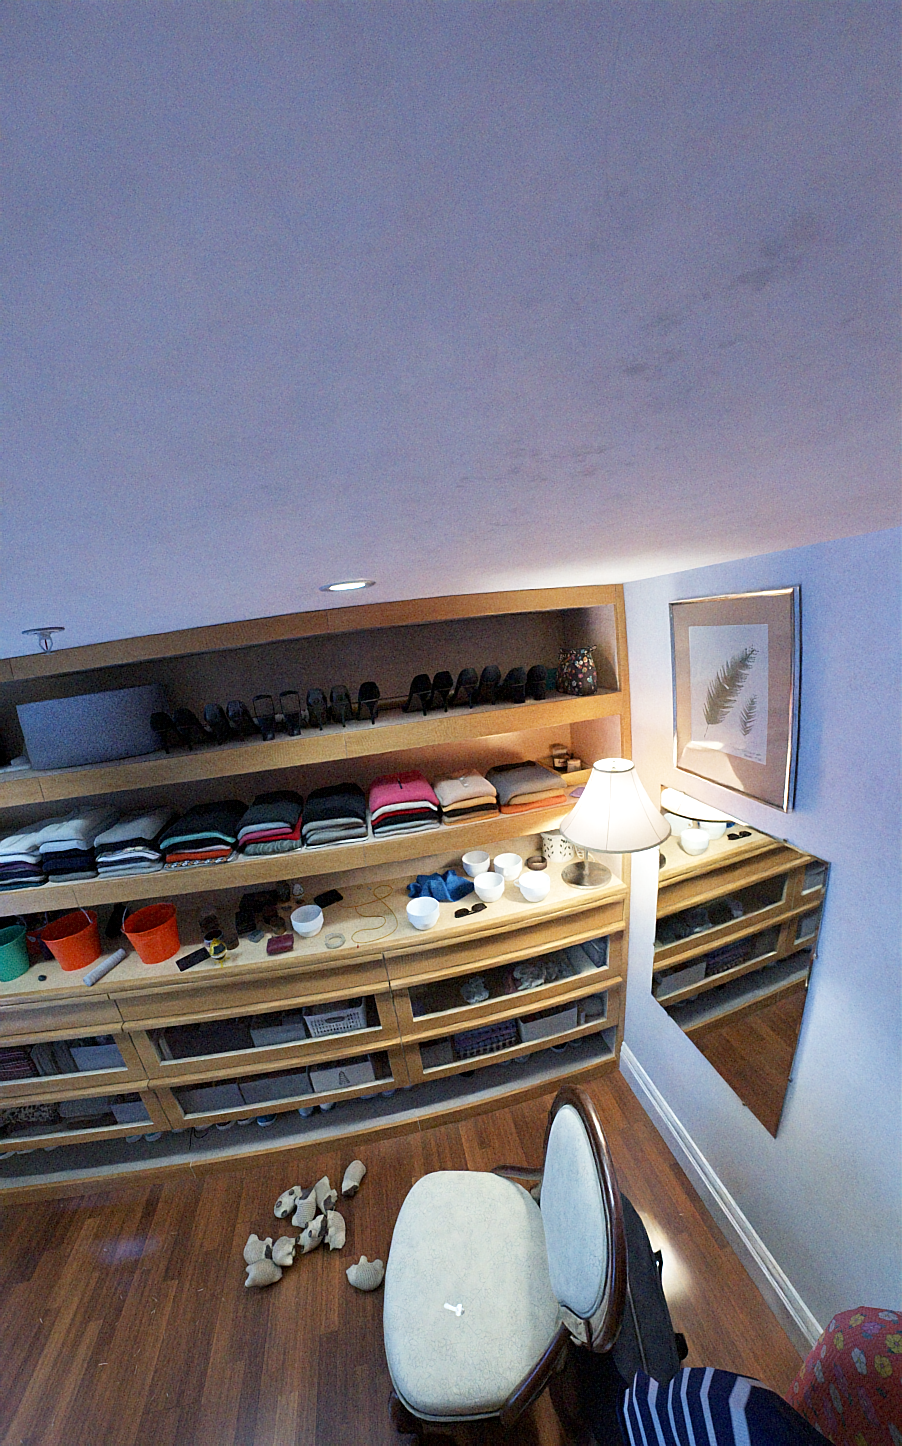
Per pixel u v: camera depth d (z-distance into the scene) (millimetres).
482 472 323
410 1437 806
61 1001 1265
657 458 311
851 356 172
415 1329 810
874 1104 718
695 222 107
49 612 591
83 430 177
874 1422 81
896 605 637
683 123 79
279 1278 1162
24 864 1237
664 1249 1149
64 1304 1077
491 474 329
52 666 1145
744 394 212
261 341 146
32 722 1249
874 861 721
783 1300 912
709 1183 1228
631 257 121
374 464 285
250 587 708
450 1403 699
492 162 88
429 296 135
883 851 703
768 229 108
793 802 901
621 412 234
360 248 111
